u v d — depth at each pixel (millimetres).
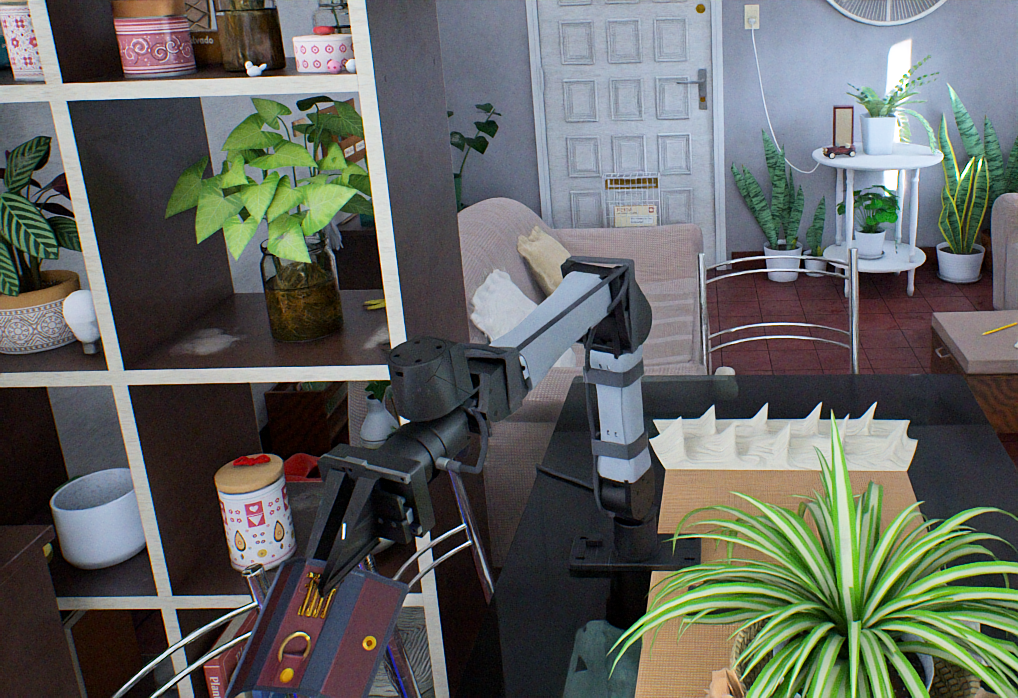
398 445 853
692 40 4592
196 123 1702
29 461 1840
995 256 3857
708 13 4554
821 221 4735
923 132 4682
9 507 1785
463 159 4790
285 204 1485
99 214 1420
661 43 4597
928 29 4541
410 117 1492
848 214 4316
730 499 1441
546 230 3391
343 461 821
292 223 1499
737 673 940
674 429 1600
